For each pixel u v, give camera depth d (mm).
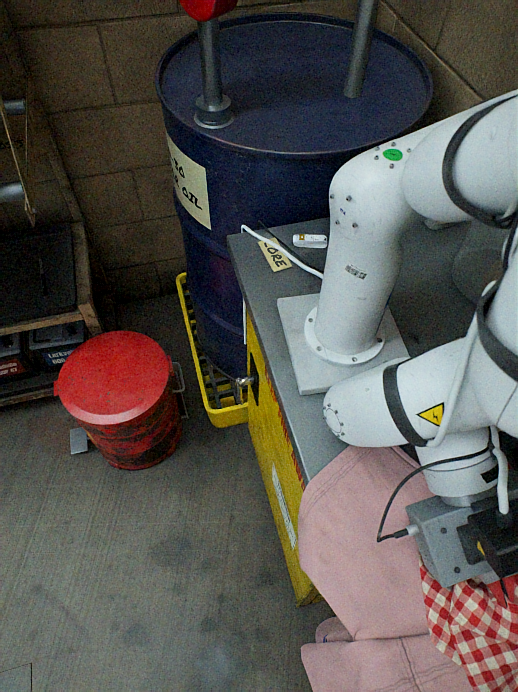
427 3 1057
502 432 672
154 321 1902
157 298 1970
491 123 349
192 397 1709
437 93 1088
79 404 1264
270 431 1113
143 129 1381
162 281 1904
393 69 1039
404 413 444
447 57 1029
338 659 543
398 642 513
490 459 473
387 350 727
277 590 1360
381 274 565
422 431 447
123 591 1355
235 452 1593
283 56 1065
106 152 1407
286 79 1006
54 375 1634
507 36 861
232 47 1088
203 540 1434
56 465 1562
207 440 1615
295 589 1286
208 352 1589
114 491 1515
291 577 1316
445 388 426
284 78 1008
